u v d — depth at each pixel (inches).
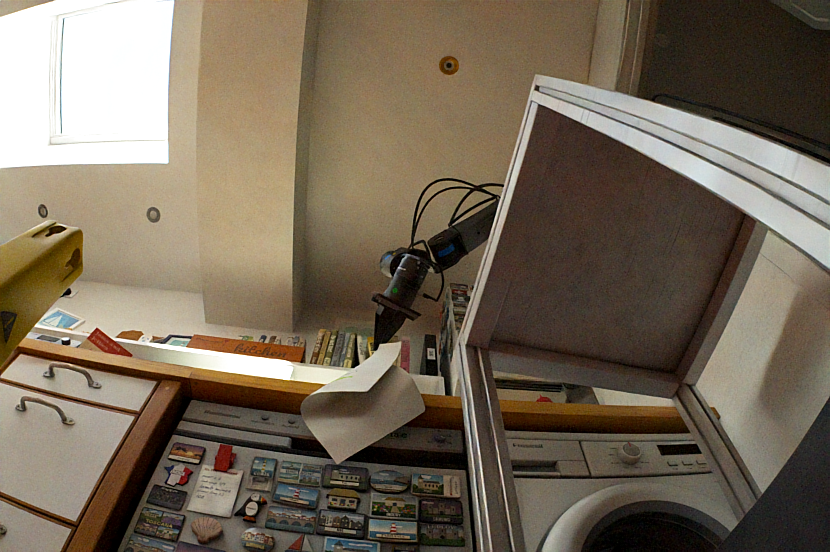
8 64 78.59
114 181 88.74
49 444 28.03
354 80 81.64
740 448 35.45
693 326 32.52
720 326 30.81
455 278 99.22
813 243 6.07
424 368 75.02
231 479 30.37
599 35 74.33
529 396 67.91
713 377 41.51
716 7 71.64
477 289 31.05
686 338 32.98
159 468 30.00
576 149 27.09
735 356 38.38
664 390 33.26
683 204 28.40
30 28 81.97
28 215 91.11
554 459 35.35
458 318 78.78
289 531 27.63
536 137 25.41
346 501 30.03
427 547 27.92
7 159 88.48
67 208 90.91
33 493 23.94
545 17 75.76
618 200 28.44
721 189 8.84
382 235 95.14
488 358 30.54
